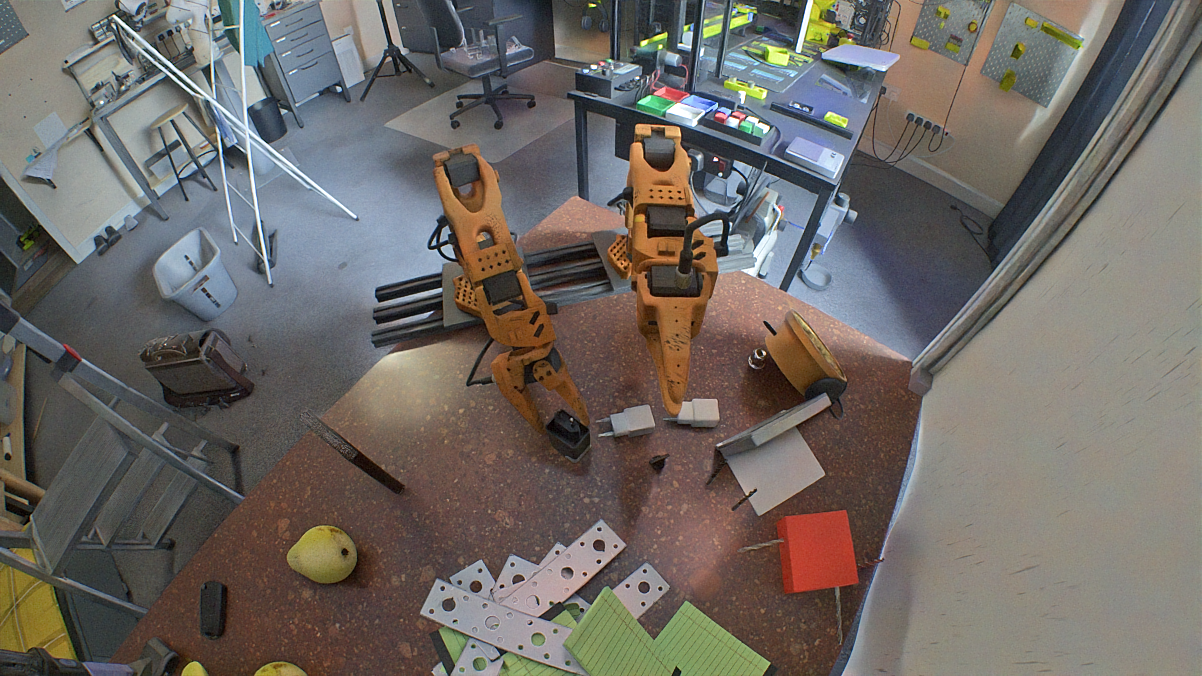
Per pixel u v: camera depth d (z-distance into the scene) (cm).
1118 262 21.6
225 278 151.8
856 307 157.3
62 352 42.3
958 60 163.0
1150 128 18.5
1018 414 30.5
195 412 126.1
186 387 124.9
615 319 62.7
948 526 32.4
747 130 86.8
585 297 64.1
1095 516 16.0
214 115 117.6
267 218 197.5
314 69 249.3
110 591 71.2
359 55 324.3
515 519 45.8
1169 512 10.7
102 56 145.6
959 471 36.4
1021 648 16.5
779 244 178.2
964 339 46.9
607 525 43.0
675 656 36.6
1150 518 11.8
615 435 50.9
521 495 47.5
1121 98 19.9
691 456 50.4
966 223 198.3
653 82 97.8
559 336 60.9
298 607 37.7
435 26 191.2
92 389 128.8
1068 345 26.4
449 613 33.6
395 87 300.9
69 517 43.1
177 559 93.5
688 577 42.0
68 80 132.7
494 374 43.0
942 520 34.0
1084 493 17.8
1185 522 9.4
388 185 208.0
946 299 161.4
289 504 45.0
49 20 101.8
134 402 64.8
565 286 66.6
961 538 29.4
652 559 43.2
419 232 182.9
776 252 175.1
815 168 80.3
